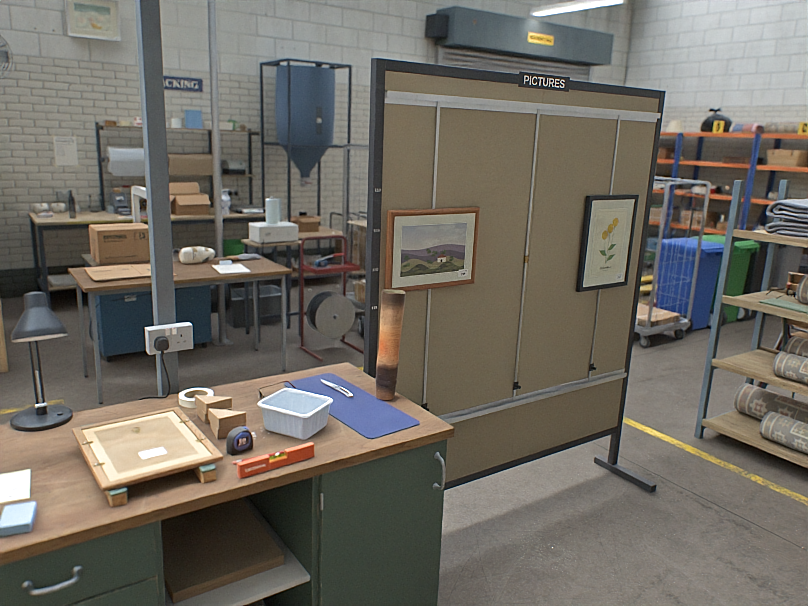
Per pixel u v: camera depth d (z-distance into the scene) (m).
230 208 7.448
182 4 7.094
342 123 8.475
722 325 6.716
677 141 9.949
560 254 3.057
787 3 9.018
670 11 10.449
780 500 3.474
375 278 2.497
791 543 3.099
